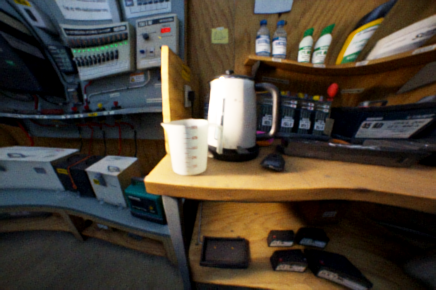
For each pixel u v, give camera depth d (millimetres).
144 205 620
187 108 551
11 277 725
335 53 645
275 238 619
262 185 246
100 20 656
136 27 650
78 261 729
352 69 567
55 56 739
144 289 612
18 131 1164
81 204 708
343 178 245
